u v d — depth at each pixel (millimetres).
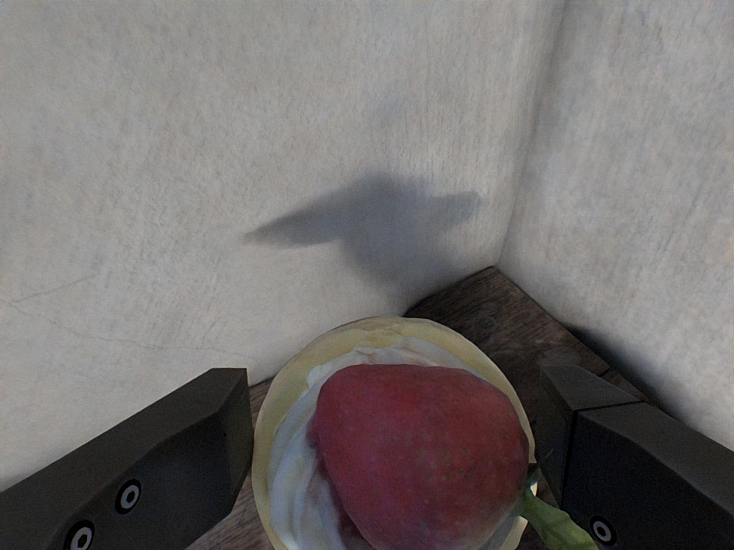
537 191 495
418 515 88
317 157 346
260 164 324
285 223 368
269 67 286
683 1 314
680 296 401
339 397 98
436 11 325
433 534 88
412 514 88
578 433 92
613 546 89
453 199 467
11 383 323
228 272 368
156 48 247
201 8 247
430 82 360
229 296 384
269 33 273
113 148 266
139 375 384
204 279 359
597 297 481
